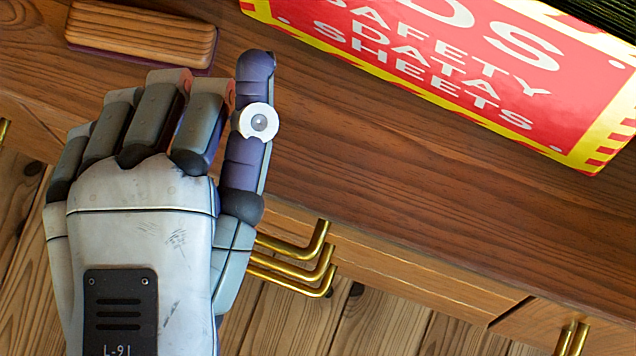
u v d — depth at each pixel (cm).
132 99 64.5
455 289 129.2
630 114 84.3
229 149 62.7
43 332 168.9
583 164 100.8
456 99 99.2
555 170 103.5
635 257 102.9
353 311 173.4
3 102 117.2
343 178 101.8
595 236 102.9
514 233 102.4
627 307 102.2
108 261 60.3
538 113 93.1
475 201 102.5
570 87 84.4
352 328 173.0
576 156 99.5
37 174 172.2
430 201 102.2
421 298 148.6
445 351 173.6
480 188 102.7
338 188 101.7
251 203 62.4
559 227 102.8
